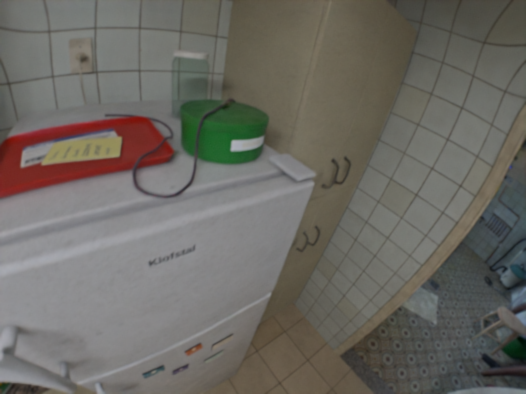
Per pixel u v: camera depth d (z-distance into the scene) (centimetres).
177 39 73.8
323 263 159.3
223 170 43.9
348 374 152.0
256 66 74.4
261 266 55.8
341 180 105.4
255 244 47.5
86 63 59.7
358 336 143.3
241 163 47.4
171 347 54.2
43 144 39.1
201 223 34.0
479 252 304.6
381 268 121.3
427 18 70.7
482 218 286.7
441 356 162.2
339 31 53.6
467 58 63.8
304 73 59.2
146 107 69.1
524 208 228.8
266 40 67.4
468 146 74.7
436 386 136.4
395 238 111.5
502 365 151.9
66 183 31.9
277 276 67.0
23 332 23.0
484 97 63.4
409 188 100.5
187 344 58.2
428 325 194.0
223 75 92.7
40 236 23.4
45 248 22.2
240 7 73.0
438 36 70.4
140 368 50.9
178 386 82.1
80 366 35.4
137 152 43.3
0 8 39.5
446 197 86.9
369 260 127.1
